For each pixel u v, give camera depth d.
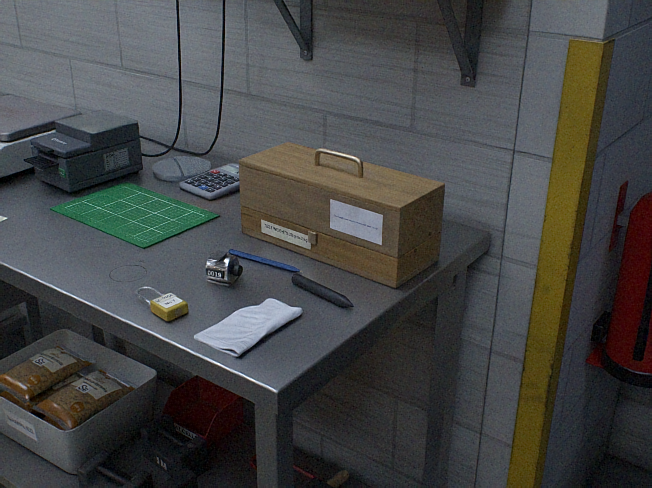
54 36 1.987
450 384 1.518
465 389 1.583
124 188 1.576
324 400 1.851
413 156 1.464
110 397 1.825
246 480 1.756
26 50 2.079
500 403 1.543
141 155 1.651
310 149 1.388
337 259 1.268
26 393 1.836
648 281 1.463
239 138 1.720
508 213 1.386
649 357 1.541
